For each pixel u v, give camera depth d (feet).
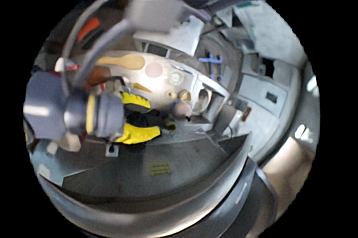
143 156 1.292
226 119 2.378
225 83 5.428
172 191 0.761
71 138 0.203
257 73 2.941
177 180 0.993
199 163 1.443
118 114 0.174
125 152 1.201
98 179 0.247
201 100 2.775
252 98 4.253
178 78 1.284
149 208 0.216
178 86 1.410
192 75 1.328
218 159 1.611
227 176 0.200
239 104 5.639
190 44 0.916
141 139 0.266
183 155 1.599
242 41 1.607
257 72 2.847
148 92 1.268
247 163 0.309
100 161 0.737
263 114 3.062
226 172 0.223
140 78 1.069
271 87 1.881
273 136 1.778
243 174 0.223
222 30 1.751
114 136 0.175
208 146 2.085
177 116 1.347
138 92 1.195
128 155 1.172
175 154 1.578
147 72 0.843
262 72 2.488
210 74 4.036
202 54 3.332
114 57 0.659
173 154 1.565
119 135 0.177
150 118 1.598
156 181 0.894
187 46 0.935
